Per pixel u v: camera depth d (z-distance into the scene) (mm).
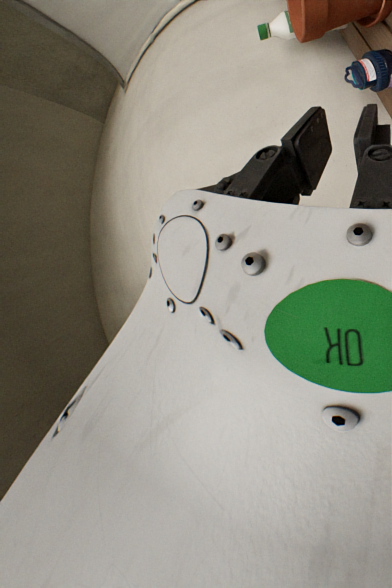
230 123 258
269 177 57
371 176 54
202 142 228
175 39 245
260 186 51
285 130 288
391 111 331
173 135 202
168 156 186
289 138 70
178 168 192
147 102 168
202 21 295
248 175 53
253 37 330
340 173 292
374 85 268
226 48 299
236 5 348
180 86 233
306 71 340
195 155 215
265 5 375
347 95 348
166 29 224
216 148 235
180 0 222
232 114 264
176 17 253
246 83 292
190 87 243
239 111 271
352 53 391
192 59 260
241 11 346
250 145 259
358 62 245
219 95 265
